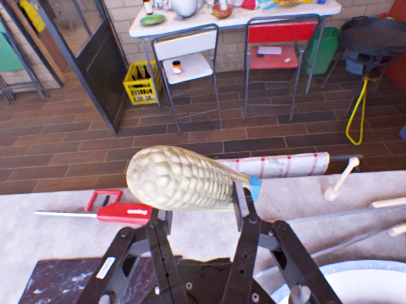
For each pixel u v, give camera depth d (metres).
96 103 1.650
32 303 0.323
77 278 0.339
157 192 0.111
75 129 2.028
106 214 0.386
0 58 2.156
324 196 0.387
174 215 0.395
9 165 1.801
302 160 0.469
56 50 2.775
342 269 0.292
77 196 0.444
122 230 0.139
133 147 1.792
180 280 0.108
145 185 0.109
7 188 1.640
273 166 0.475
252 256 0.118
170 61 1.755
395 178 0.398
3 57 2.149
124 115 2.093
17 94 2.583
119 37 2.135
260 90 2.134
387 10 1.977
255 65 1.580
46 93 2.427
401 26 1.574
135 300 0.312
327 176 0.416
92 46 1.656
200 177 0.131
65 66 2.922
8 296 0.335
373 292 0.282
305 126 1.749
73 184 1.600
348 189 0.394
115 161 1.709
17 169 1.761
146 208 0.386
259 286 0.112
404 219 0.350
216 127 1.848
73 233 0.392
